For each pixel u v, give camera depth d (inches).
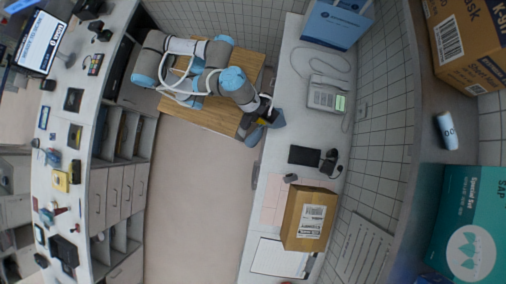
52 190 31.17
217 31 51.65
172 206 66.56
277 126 30.93
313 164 32.73
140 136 63.18
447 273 5.96
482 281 3.54
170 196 66.87
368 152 27.19
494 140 7.49
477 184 6.00
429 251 8.05
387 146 22.57
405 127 19.36
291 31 35.11
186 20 46.90
